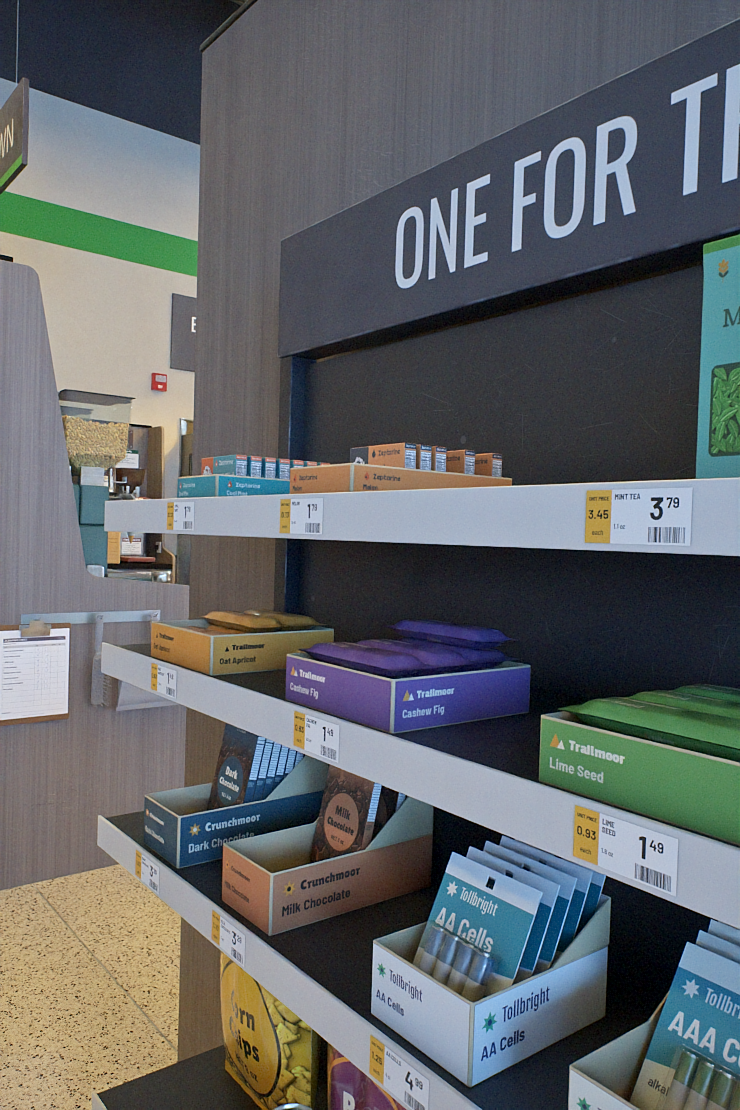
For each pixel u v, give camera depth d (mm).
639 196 700
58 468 2741
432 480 698
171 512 862
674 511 411
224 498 775
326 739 642
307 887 759
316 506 655
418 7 1048
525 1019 571
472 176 854
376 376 1022
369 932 750
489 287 834
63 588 2767
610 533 441
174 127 6958
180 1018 1554
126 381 6794
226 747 984
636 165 702
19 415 2661
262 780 944
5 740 2674
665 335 712
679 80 671
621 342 746
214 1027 1449
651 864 420
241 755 955
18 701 2676
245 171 1388
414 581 963
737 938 539
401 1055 571
